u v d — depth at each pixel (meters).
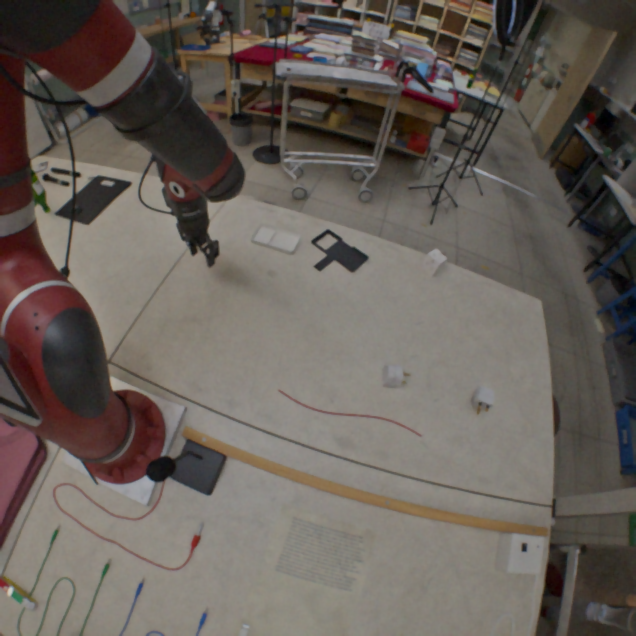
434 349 0.798
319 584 0.478
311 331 0.783
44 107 2.308
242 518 0.533
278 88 3.029
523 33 2.932
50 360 0.291
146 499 0.508
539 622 0.616
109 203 0.953
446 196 2.559
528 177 3.184
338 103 2.934
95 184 0.997
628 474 1.340
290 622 0.431
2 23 0.111
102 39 0.172
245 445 0.614
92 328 0.343
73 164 0.377
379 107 2.966
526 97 4.689
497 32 1.188
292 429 0.646
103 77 0.200
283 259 0.900
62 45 0.153
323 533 0.535
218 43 2.385
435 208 2.269
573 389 1.645
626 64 2.347
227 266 0.862
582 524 1.179
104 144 2.492
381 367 0.752
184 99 0.284
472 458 0.647
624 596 0.412
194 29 3.830
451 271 0.967
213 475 0.546
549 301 2.040
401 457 0.637
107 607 0.385
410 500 0.587
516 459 0.652
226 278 0.839
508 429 0.694
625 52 2.334
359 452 0.635
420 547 0.532
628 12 2.012
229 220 0.965
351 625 0.436
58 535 0.438
